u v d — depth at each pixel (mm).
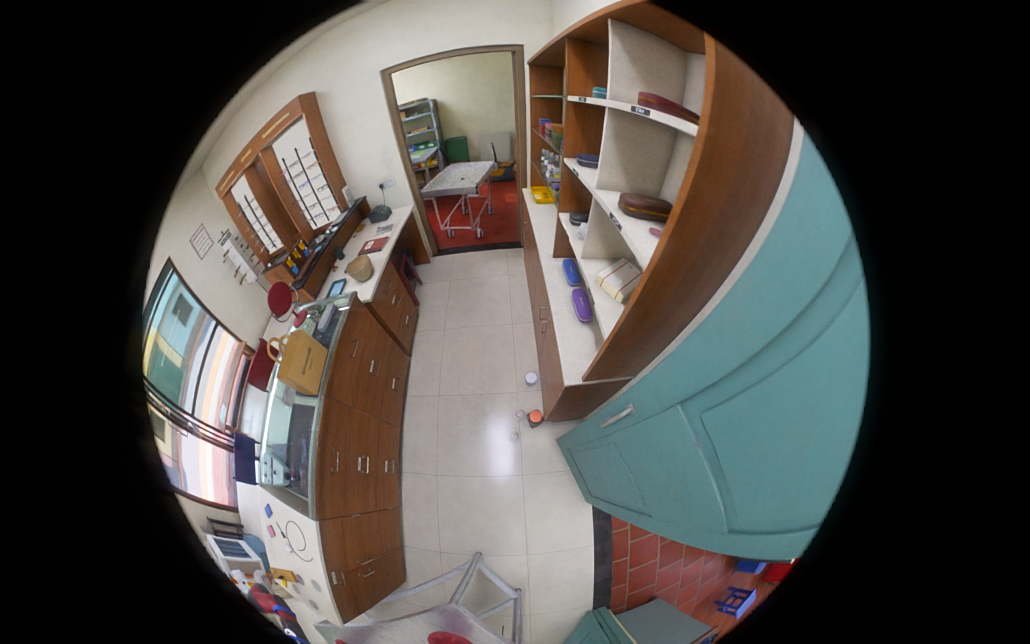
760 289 132
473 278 2264
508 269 2304
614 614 625
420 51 563
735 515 169
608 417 615
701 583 545
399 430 1443
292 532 408
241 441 695
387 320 1440
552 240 1198
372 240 1505
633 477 566
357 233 1649
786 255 82
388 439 1272
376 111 967
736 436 197
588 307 898
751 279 140
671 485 369
